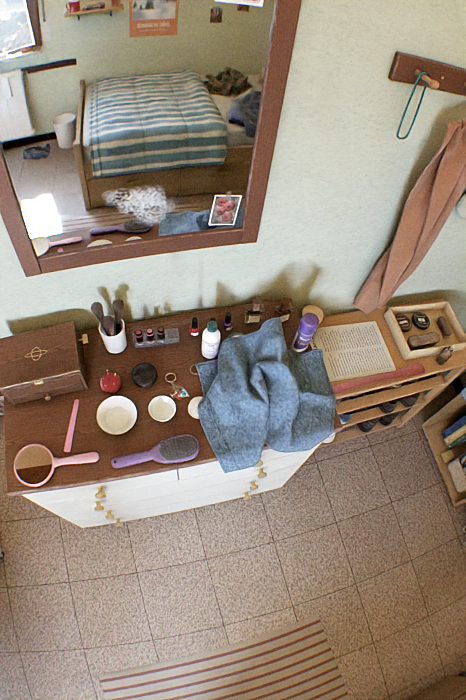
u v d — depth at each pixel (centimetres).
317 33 60.3
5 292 96.7
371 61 66.9
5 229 80.6
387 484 186.1
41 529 159.9
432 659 137.8
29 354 99.6
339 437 189.4
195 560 161.2
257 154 80.6
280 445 104.0
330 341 139.5
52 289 101.4
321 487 183.5
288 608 152.3
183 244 98.3
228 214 94.4
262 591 155.9
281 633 145.6
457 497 178.8
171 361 114.4
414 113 79.9
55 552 155.4
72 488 100.5
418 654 139.7
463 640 142.1
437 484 187.1
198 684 130.6
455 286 156.2
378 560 165.5
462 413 205.1
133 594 150.2
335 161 89.2
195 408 106.3
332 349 137.8
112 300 112.0
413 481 187.5
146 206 86.1
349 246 118.1
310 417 108.6
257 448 102.0
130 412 103.9
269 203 96.5
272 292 128.7
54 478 93.4
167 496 133.0
